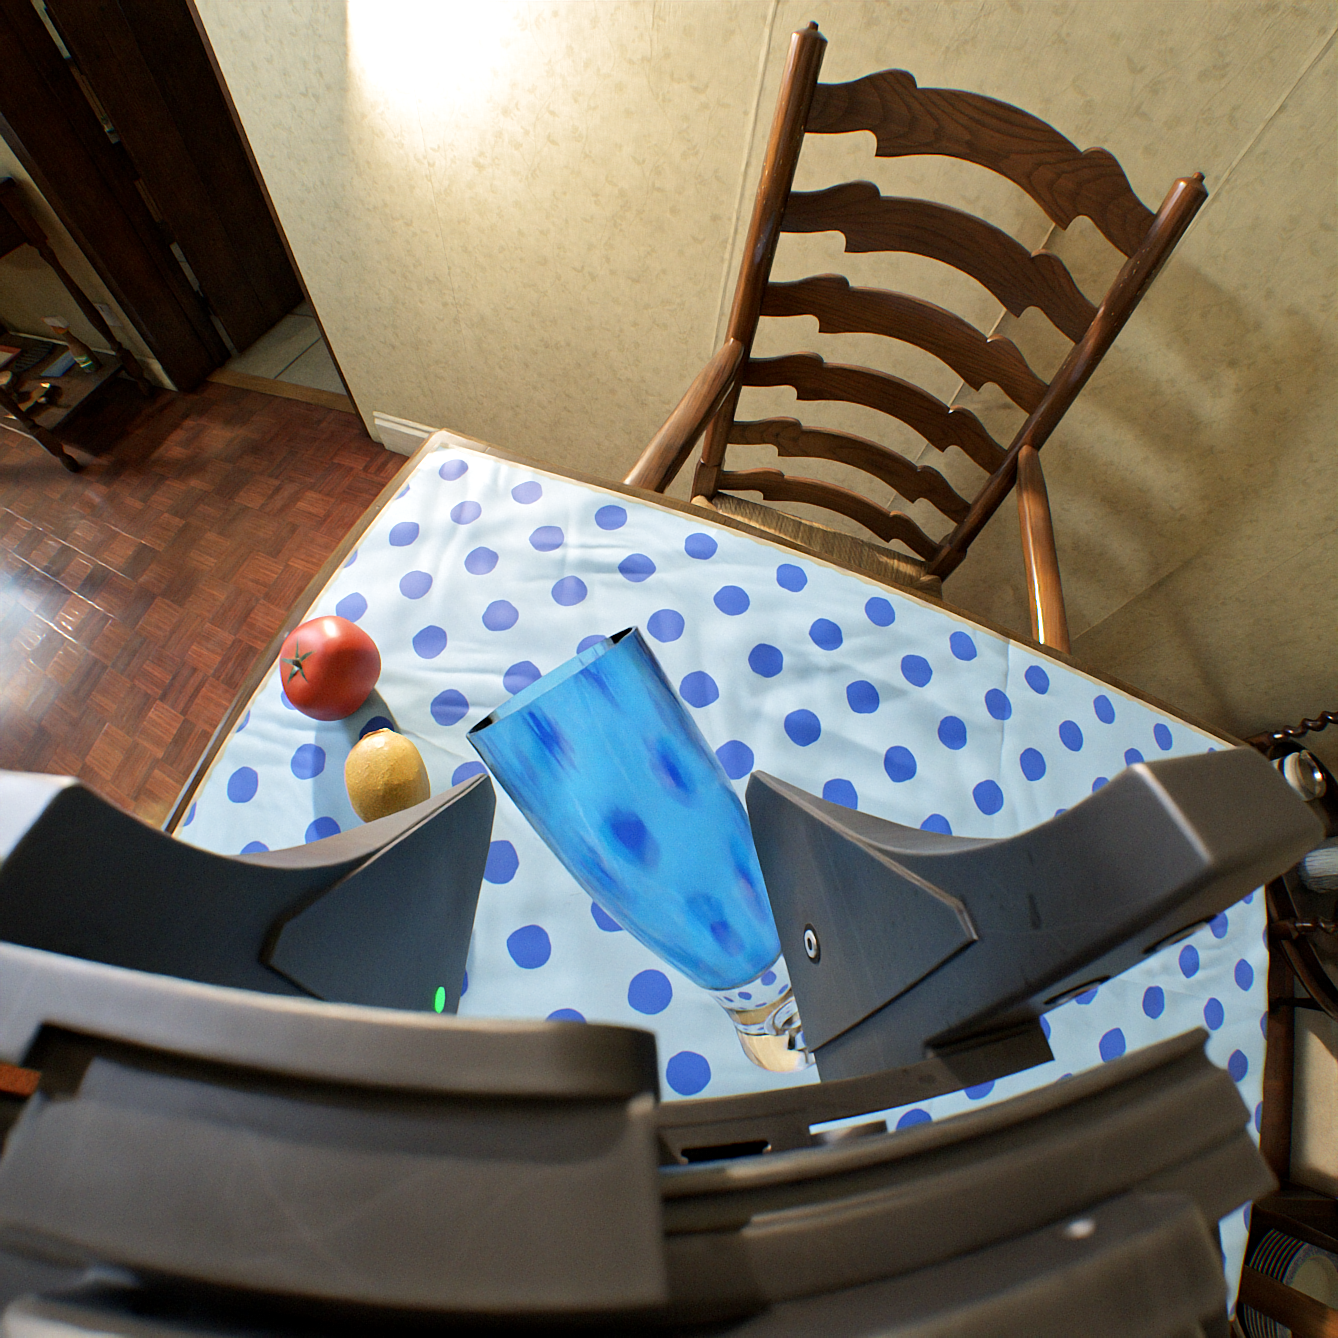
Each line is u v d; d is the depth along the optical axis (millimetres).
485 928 275
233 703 312
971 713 364
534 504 403
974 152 383
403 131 608
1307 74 244
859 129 394
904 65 395
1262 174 322
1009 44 340
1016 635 400
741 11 396
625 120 540
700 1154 67
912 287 615
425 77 529
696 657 361
